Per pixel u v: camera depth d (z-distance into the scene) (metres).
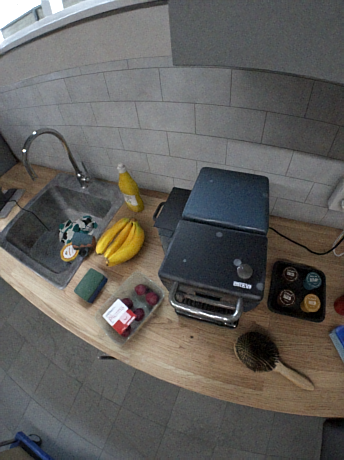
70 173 0.968
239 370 0.376
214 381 0.361
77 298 0.508
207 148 0.605
